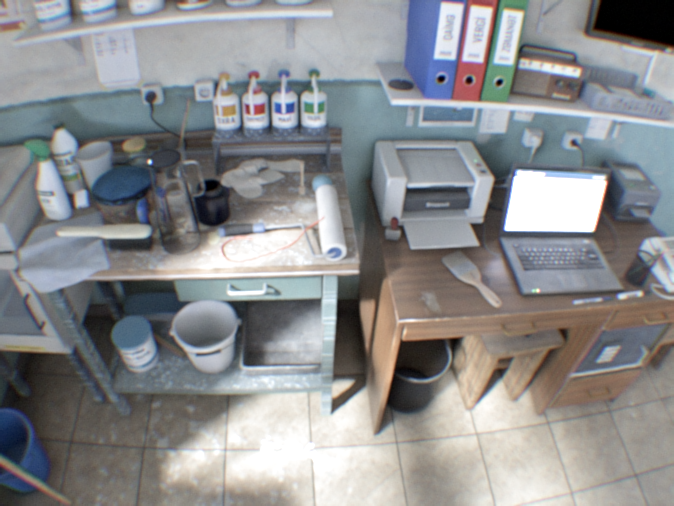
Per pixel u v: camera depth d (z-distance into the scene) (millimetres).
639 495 1513
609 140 1691
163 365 1703
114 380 1632
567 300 1308
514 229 1468
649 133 1673
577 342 1555
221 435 1730
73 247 1208
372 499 1565
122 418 1742
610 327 1399
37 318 1379
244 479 1600
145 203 1197
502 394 1910
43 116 1425
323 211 1274
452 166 1506
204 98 1433
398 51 1419
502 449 1715
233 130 1400
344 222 1330
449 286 1339
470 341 1784
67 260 1168
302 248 1242
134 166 1342
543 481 1601
